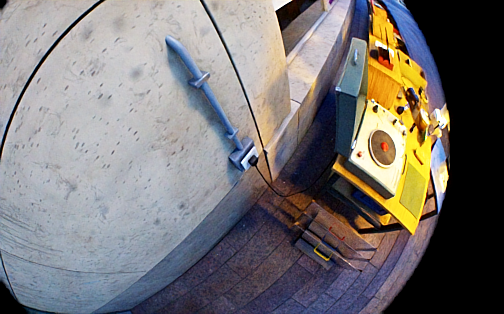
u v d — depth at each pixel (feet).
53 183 0.828
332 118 4.328
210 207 2.564
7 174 0.495
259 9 1.238
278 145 3.140
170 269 3.125
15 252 0.512
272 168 3.620
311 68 3.114
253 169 2.928
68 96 0.712
